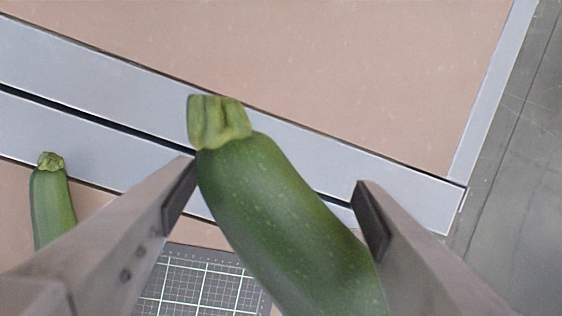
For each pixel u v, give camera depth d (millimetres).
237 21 332
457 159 381
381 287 76
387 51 356
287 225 80
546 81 1377
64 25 311
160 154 335
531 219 1431
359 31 350
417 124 369
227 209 81
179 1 323
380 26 353
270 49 339
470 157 383
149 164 335
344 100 355
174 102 332
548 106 1390
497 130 1368
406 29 357
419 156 373
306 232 81
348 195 367
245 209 80
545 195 1429
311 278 80
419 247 64
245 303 359
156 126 332
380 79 358
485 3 366
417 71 363
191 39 328
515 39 377
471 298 50
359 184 99
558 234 1457
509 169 1393
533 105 1380
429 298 56
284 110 347
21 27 307
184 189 87
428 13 359
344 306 79
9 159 324
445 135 375
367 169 367
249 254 84
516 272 1446
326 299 79
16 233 323
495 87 379
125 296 59
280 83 344
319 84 350
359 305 79
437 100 370
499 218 1409
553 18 1354
